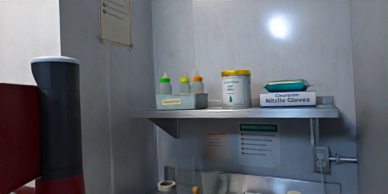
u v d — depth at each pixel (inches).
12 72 43.41
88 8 42.66
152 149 57.00
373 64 24.37
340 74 42.07
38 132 17.39
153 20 58.70
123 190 48.32
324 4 43.02
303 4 44.48
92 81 42.80
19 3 42.28
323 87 43.22
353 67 39.15
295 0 45.06
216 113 39.16
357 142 38.40
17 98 15.42
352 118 41.37
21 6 42.04
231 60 50.49
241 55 49.57
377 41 22.27
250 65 48.80
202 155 53.58
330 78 42.73
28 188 18.31
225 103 41.08
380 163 23.25
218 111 39.01
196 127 54.14
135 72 52.83
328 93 42.89
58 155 17.62
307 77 44.32
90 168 41.72
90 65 42.56
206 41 52.88
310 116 33.23
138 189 52.20
